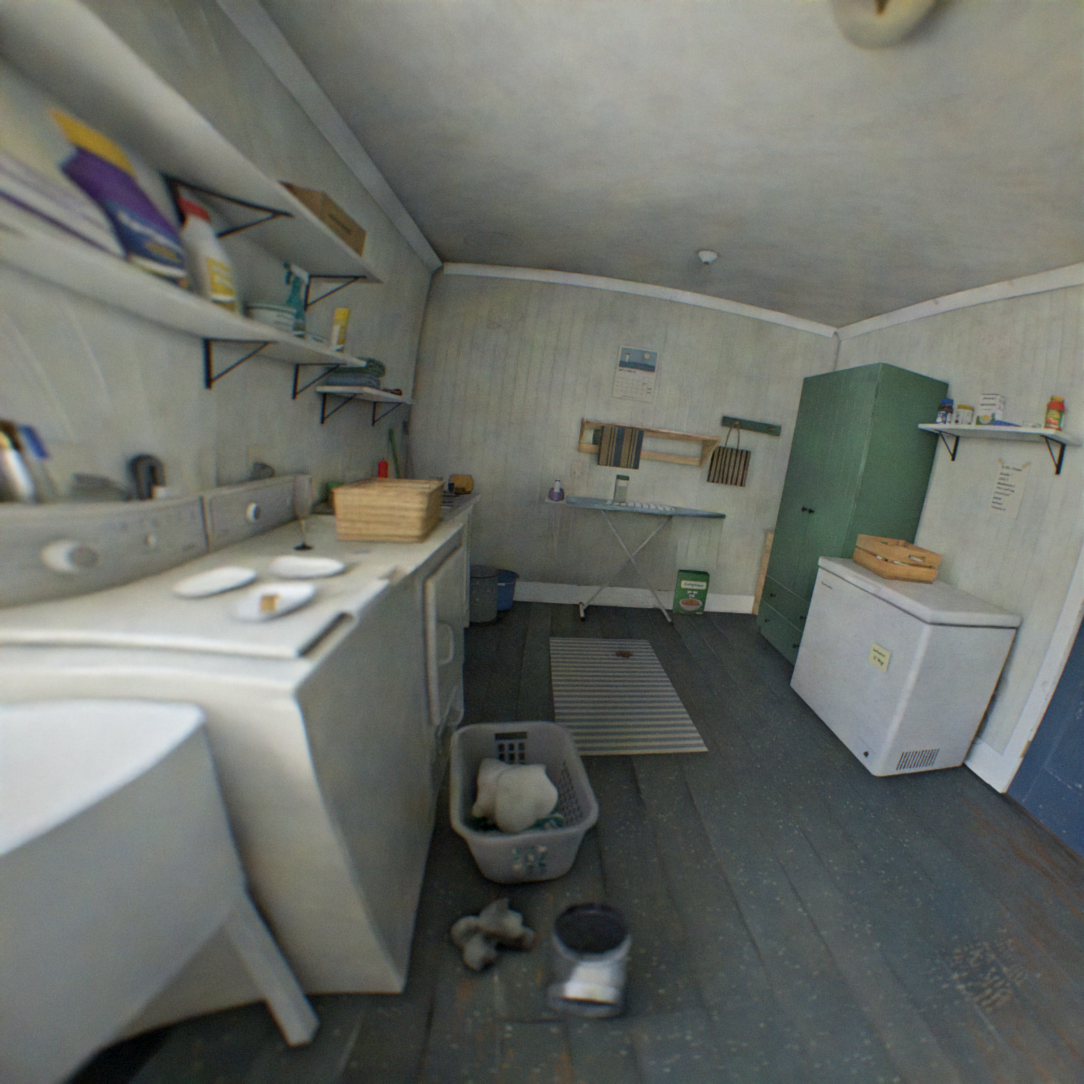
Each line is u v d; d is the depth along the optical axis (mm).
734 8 852
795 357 3608
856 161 1302
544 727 1707
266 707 568
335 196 1382
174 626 589
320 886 687
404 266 2240
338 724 716
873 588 2097
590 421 3084
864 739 2126
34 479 670
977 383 2312
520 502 3493
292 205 896
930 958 1153
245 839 620
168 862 427
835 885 1451
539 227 2192
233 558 952
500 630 3109
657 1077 779
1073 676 1772
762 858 1549
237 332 911
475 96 1147
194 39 955
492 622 3196
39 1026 360
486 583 3068
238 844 620
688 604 3925
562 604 3786
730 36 902
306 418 1655
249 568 906
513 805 1349
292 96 1170
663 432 3232
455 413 3160
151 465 860
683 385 3490
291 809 626
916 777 2120
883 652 2037
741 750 2191
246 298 1089
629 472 3619
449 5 940
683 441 3636
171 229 767
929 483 2696
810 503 3074
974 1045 868
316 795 631
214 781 511
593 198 1842
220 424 1107
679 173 1571
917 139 1117
